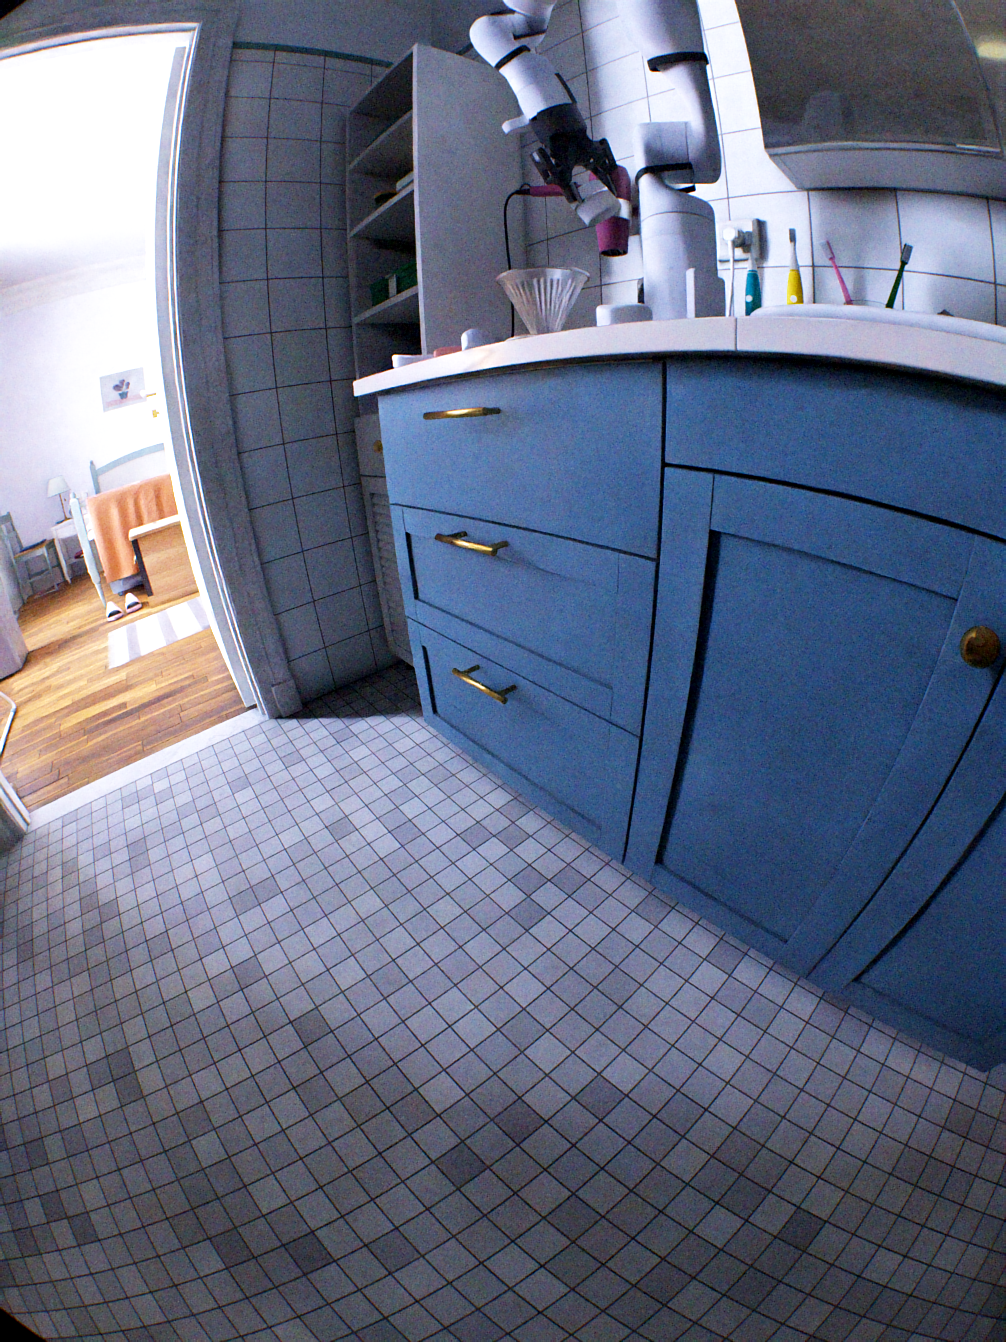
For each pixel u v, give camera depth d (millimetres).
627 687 603
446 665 960
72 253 1829
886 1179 276
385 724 1292
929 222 353
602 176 481
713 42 339
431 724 1111
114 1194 230
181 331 776
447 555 808
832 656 396
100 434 3133
